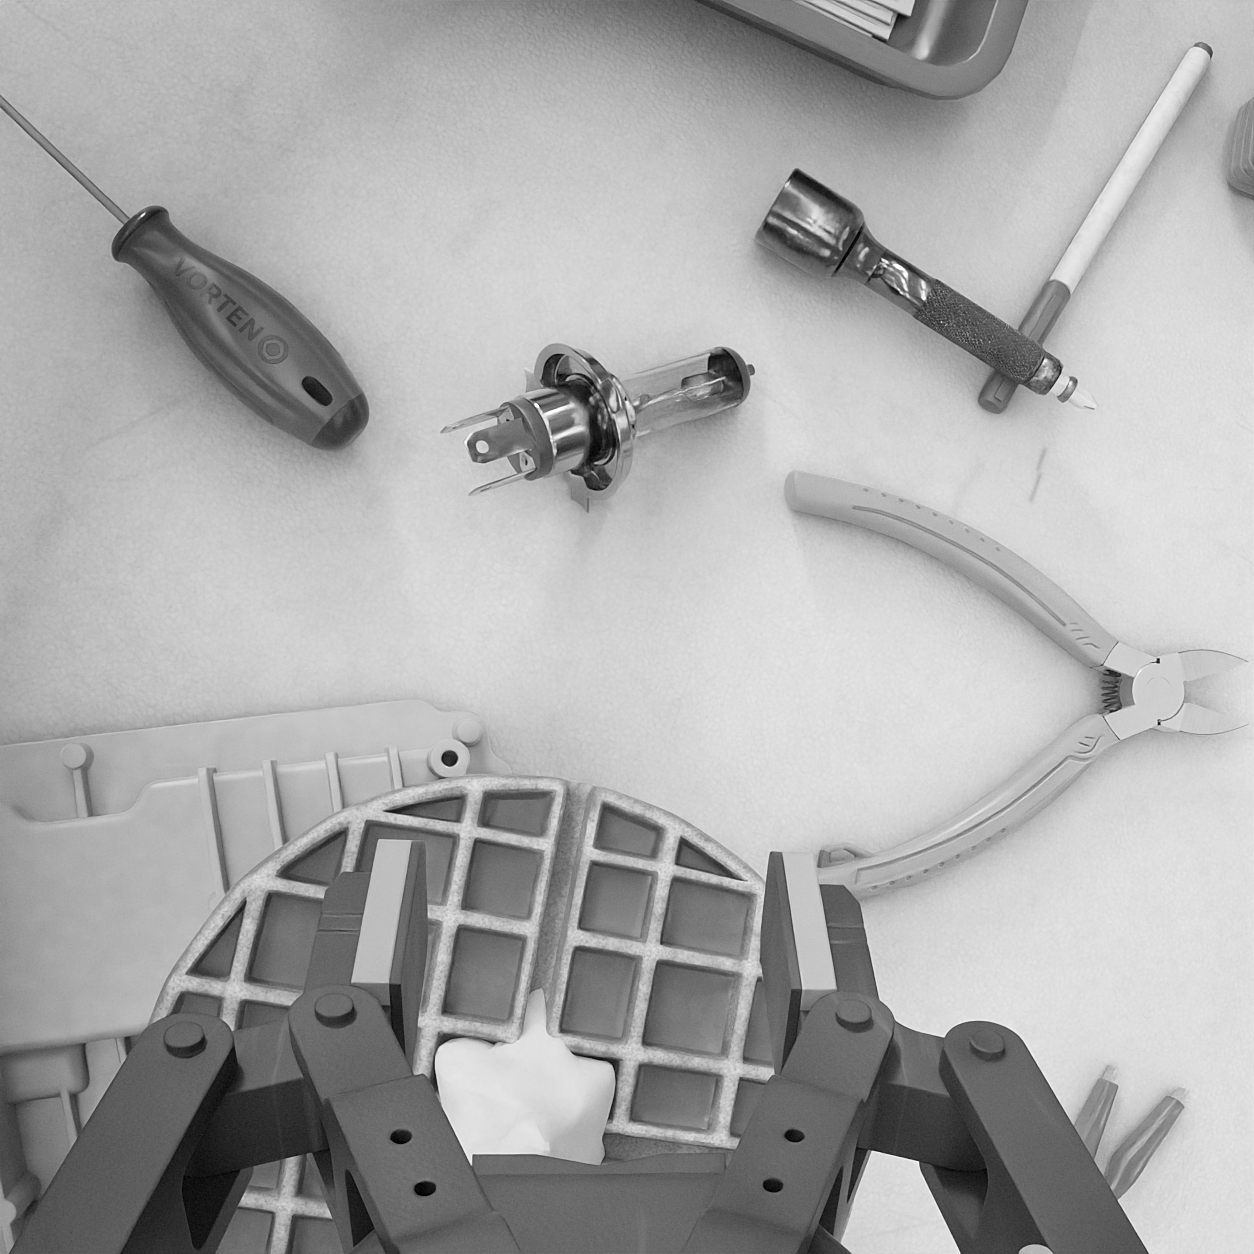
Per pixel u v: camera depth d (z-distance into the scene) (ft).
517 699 1.431
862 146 1.529
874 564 1.557
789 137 1.500
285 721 1.327
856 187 1.529
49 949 1.221
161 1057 0.640
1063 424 1.628
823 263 1.459
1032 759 1.621
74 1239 0.559
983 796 1.614
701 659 1.496
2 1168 1.182
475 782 1.257
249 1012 1.203
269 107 1.315
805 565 1.530
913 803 1.585
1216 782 1.718
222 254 1.309
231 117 1.303
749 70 1.481
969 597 1.597
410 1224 0.579
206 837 1.266
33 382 1.255
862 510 1.510
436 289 1.382
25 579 1.263
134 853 1.244
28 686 1.268
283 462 1.340
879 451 1.553
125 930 1.244
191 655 1.320
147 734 1.283
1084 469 1.640
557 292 1.424
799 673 1.533
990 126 1.580
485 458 1.292
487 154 1.392
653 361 1.463
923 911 1.595
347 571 1.367
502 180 1.398
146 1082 0.628
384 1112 0.621
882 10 1.503
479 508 1.409
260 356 1.253
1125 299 1.649
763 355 1.503
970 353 1.539
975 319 1.513
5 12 1.221
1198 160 1.675
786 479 1.505
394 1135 0.615
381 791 1.319
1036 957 1.645
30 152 1.239
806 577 1.531
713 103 1.470
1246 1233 1.762
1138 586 1.670
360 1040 0.672
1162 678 1.646
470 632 1.412
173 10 1.276
